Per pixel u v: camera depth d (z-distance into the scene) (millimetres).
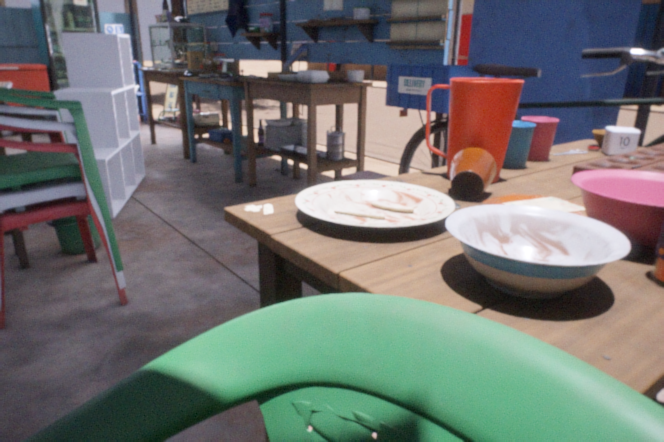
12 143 1611
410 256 603
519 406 283
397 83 2360
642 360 403
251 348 413
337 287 567
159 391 406
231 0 4174
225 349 419
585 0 2070
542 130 1111
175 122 5043
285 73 3382
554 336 436
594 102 1795
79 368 1588
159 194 3517
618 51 1477
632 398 255
